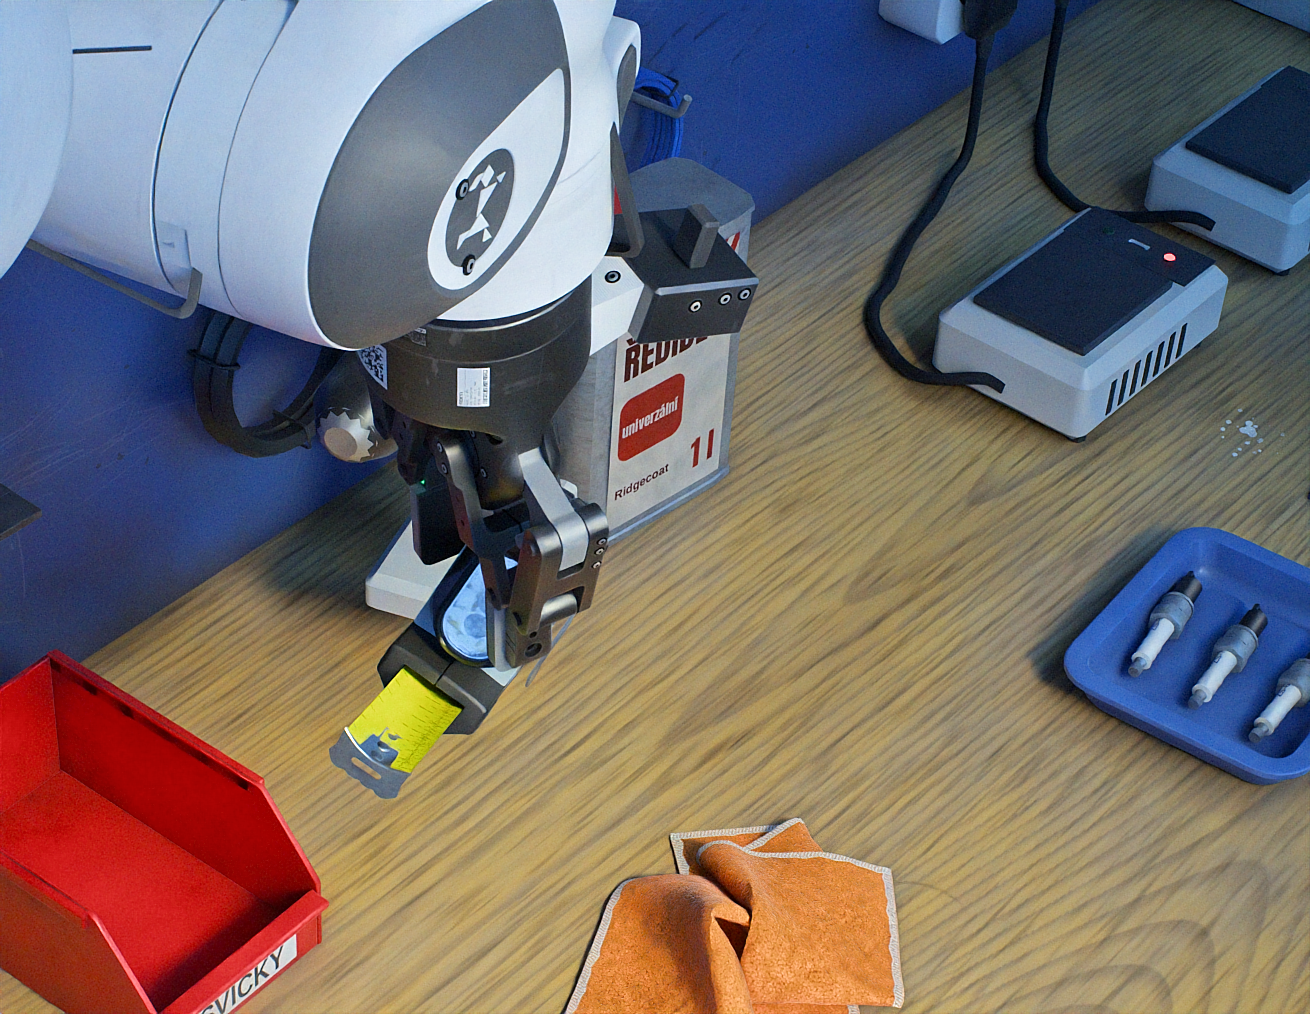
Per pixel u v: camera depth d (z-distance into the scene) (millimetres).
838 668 1423
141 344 1321
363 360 910
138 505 1373
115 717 1277
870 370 1615
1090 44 1908
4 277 1230
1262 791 1374
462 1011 1241
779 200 1727
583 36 803
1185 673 1429
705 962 1229
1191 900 1316
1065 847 1338
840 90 1725
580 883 1302
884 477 1541
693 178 1445
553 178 786
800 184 1738
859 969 1258
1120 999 1268
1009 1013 1258
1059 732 1397
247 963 1210
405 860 1307
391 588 1326
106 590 1383
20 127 528
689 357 1451
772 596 1462
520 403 902
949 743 1387
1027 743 1390
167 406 1356
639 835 1327
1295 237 1684
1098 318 1568
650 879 1293
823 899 1282
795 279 1679
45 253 737
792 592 1465
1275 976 1284
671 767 1363
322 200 715
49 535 1331
